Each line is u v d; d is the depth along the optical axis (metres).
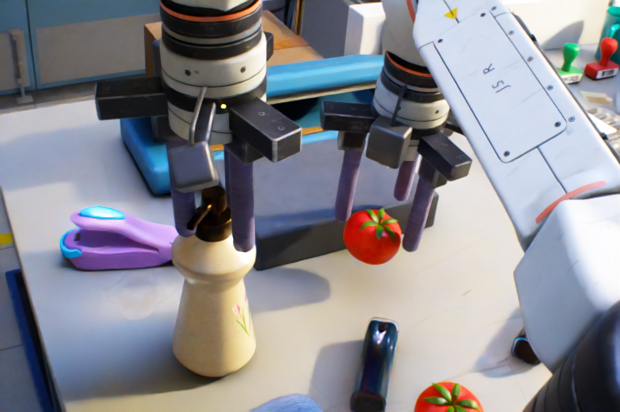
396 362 0.686
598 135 0.434
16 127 0.972
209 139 0.456
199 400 0.631
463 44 0.522
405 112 0.647
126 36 2.917
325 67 0.889
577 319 0.367
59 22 2.759
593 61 1.321
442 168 0.649
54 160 0.914
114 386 0.634
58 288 0.728
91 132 0.975
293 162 0.867
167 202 0.861
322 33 2.399
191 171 0.429
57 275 0.743
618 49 1.279
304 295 0.751
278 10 2.848
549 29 1.315
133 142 0.894
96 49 2.888
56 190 0.863
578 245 0.376
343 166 0.720
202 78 0.462
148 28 1.505
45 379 1.503
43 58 2.805
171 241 0.758
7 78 2.780
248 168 0.515
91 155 0.930
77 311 0.704
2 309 1.890
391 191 0.834
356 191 0.829
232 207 0.539
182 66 0.460
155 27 1.511
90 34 2.842
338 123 0.677
